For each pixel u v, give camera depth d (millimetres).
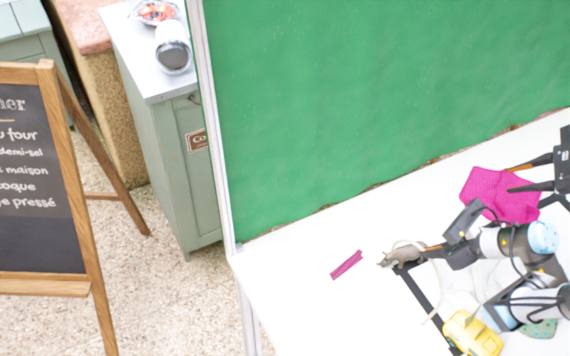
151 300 2520
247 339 1923
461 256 1415
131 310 2495
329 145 1576
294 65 1334
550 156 1569
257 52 1261
